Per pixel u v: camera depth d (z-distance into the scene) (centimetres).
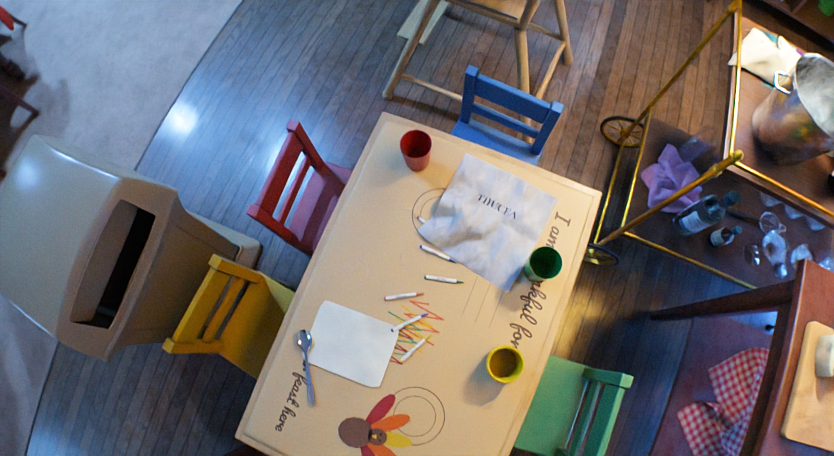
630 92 171.8
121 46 186.2
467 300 100.2
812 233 123.7
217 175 166.0
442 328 98.7
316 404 94.6
